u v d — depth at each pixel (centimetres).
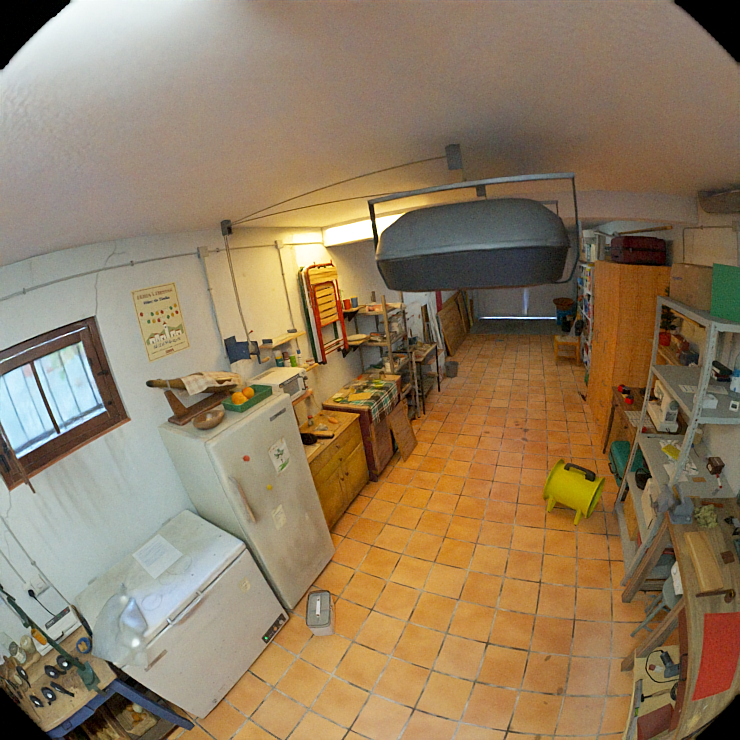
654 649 86.1
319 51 39.6
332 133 80.7
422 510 263.0
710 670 30.4
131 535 139.0
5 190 34.1
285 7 25.5
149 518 150.8
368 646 153.9
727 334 124.1
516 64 44.5
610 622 128.1
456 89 58.5
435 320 558.6
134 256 138.8
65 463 109.8
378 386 315.2
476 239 86.0
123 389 140.4
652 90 38.0
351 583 201.3
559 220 86.3
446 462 322.6
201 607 116.2
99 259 121.1
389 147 99.6
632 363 243.3
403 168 128.7
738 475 101.2
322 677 135.5
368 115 71.5
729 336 121.8
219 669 117.7
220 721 101.6
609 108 56.0
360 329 363.2
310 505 194.4
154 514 154.1
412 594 186.5
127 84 30.2
